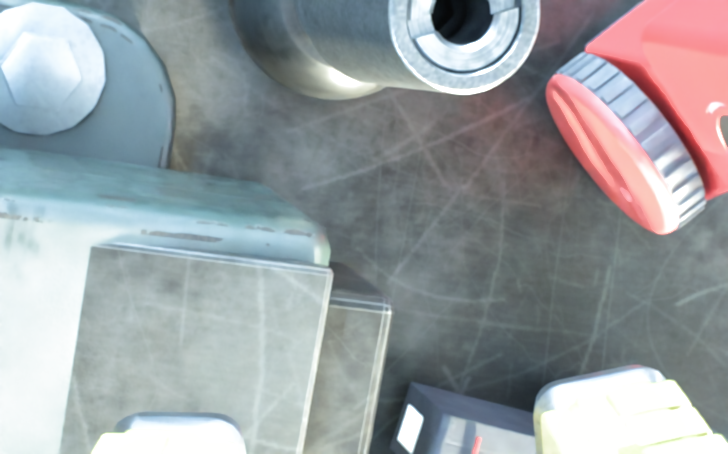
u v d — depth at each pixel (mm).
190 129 491
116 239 390
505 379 530
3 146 453
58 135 464
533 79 515
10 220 380
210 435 246
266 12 446
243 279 398
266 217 408
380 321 425
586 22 516
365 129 505
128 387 396
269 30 447
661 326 541
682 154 470
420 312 519
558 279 529
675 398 239
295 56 448
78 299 389
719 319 546
